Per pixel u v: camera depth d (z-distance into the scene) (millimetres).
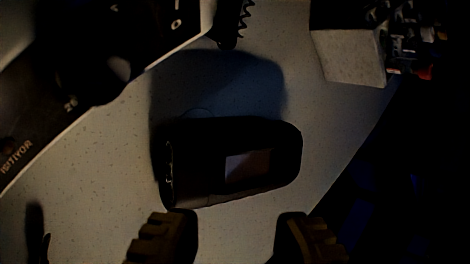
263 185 218
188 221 120
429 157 3783
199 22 126
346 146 344
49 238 147
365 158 1279
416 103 2901
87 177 172
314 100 290
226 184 200
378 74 236
